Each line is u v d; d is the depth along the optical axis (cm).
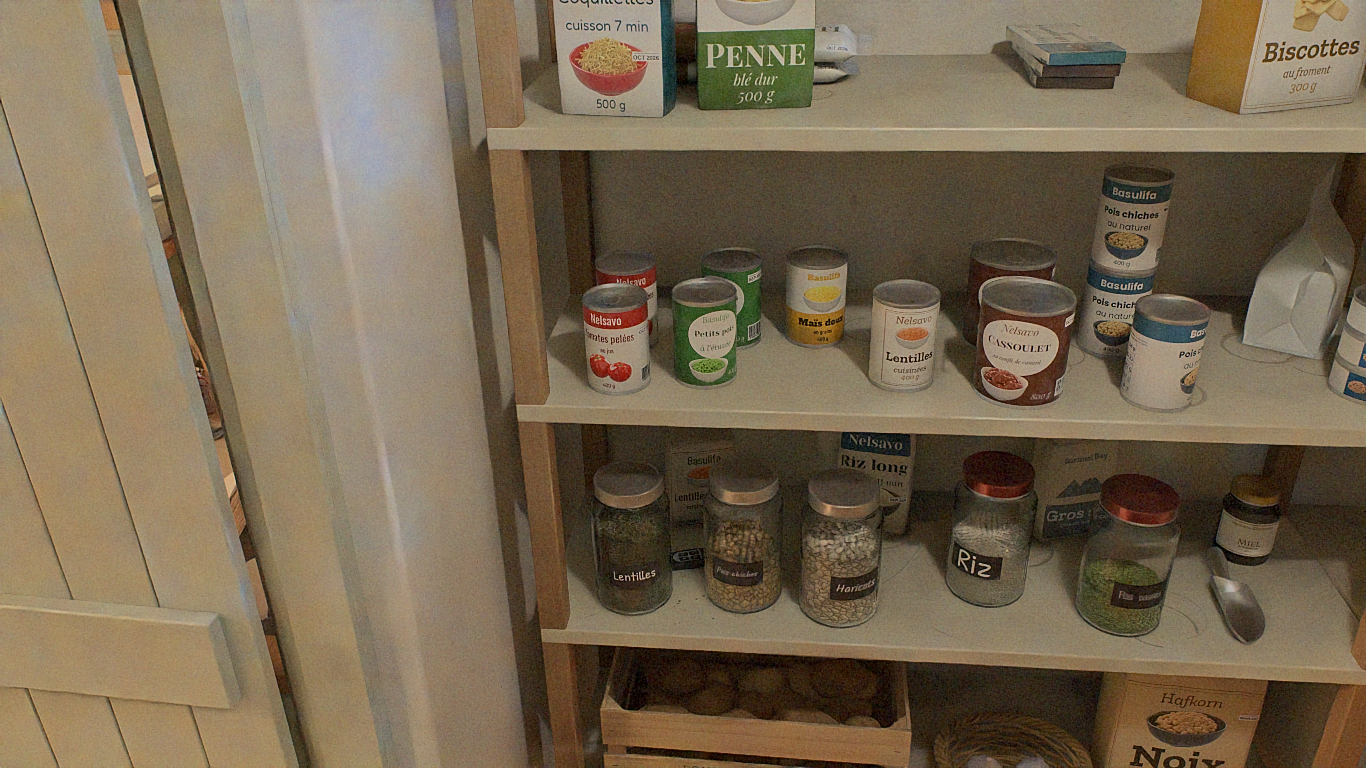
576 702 147.7
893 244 148.6
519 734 155.0
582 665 190.3
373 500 103.3
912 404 121.9
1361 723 132.8
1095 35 122.4
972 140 105.0
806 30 109.6
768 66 111.1
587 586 147.1
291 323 91.7
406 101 104.2
